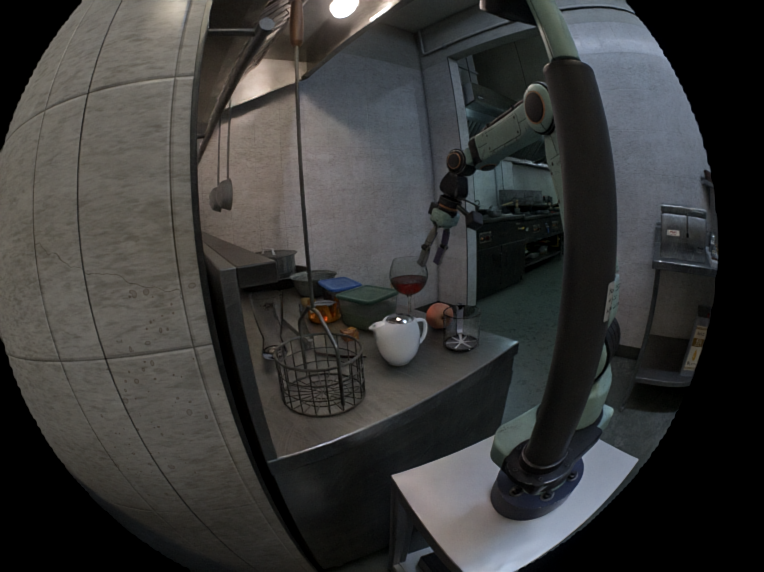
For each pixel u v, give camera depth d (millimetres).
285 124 2278
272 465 405
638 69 1010
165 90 269
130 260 269
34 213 187
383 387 629
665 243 868
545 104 284
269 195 2266
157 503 254
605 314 183
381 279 2838
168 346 294
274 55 1902
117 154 250
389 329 697
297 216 2393
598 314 184
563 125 188
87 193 234
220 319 445
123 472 234
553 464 203
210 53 920
